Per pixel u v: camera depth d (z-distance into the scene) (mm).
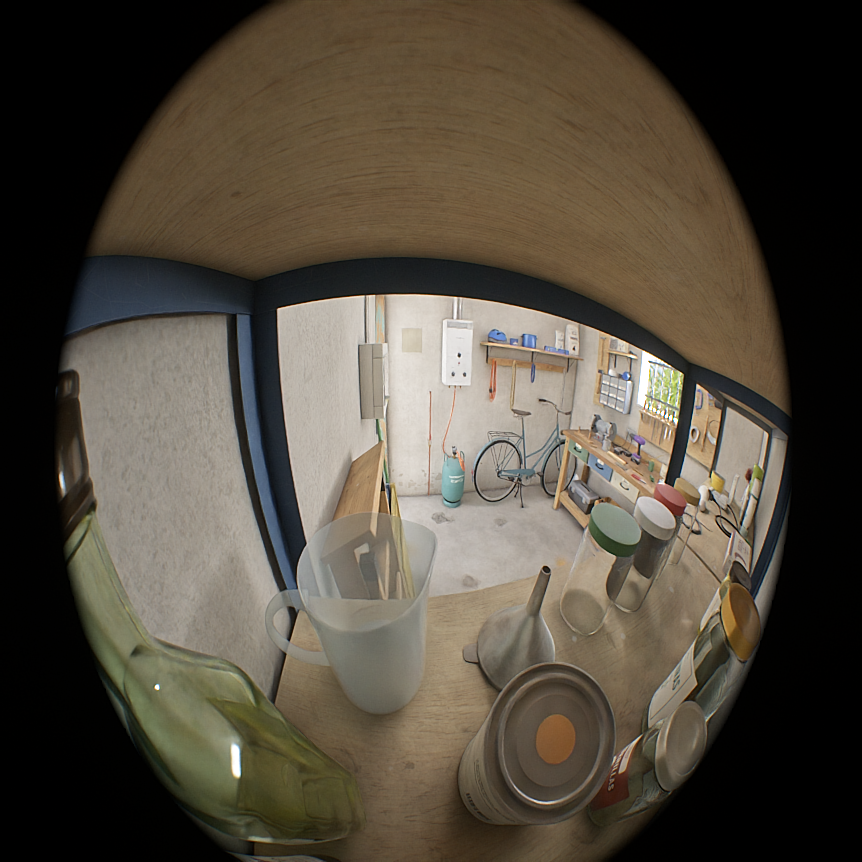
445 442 2927
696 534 271
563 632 234
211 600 116
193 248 68
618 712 112
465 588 1838
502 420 2935
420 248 170
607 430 2082
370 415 975
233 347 167
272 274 172
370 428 1293
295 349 322
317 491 427
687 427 286
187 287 83
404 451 2897
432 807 90
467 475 3094
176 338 89
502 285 206
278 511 247
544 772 57
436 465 2999
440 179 81
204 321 119
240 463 187
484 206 100
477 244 154
